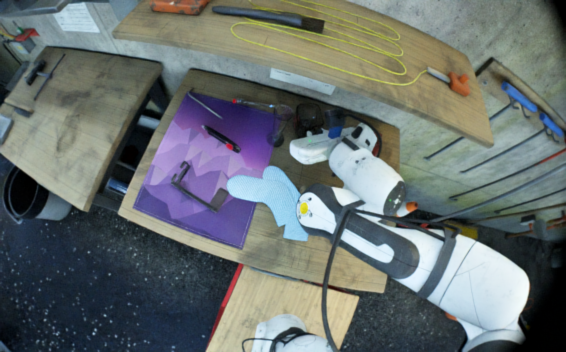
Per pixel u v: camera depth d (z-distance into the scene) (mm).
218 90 783
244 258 565
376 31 386
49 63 852
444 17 354
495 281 141
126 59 845
